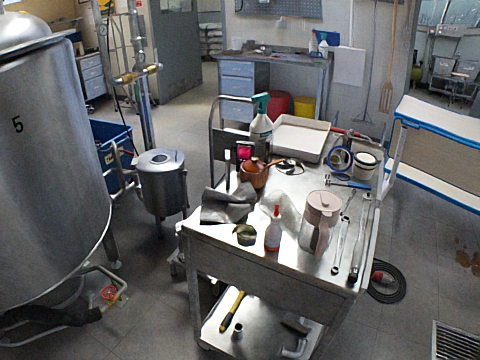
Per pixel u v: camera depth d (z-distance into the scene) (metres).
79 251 1.220
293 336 1.174
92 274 1.804
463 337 1.069
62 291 1.708
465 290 1.248
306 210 0.657
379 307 1.344
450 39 3.966
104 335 1.445
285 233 0.772
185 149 3.106
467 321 1.105
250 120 3.086
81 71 4.334
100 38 1.316
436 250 1.552
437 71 4.141
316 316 0.698
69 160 1.088
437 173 1.347
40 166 0.956
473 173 1.137
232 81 2.965
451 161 1.225
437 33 3.974
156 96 4.394
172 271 1.713
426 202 1.967
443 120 1.620
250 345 1.173
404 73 2.216
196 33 4.670
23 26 0.859
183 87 4.797
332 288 0.617
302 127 1.317
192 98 4.574
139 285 1.710
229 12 3.026
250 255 0.732
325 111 2.956
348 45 2.454
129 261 1.878
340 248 0.688
